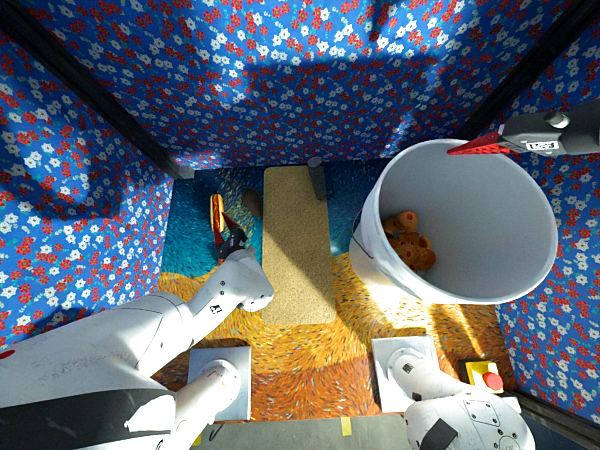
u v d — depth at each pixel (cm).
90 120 49.7
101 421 12.1
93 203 49.4
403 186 54.2
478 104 60.1
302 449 112.5
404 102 58.2
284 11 38.2
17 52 37.0
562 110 44.5
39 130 39.7
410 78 51.7
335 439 113.5
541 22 41.7
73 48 41.5
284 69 48.0
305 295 66.6
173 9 37.0
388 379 57.8
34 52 38.4
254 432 115.3
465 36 43.5
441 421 31.1
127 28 39.1
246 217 75.6
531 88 50.2
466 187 47.4
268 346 62.8
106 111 51.1
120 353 17.7
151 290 66.1
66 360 14.6
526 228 38.3
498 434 29.4
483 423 30.4
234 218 75.6
